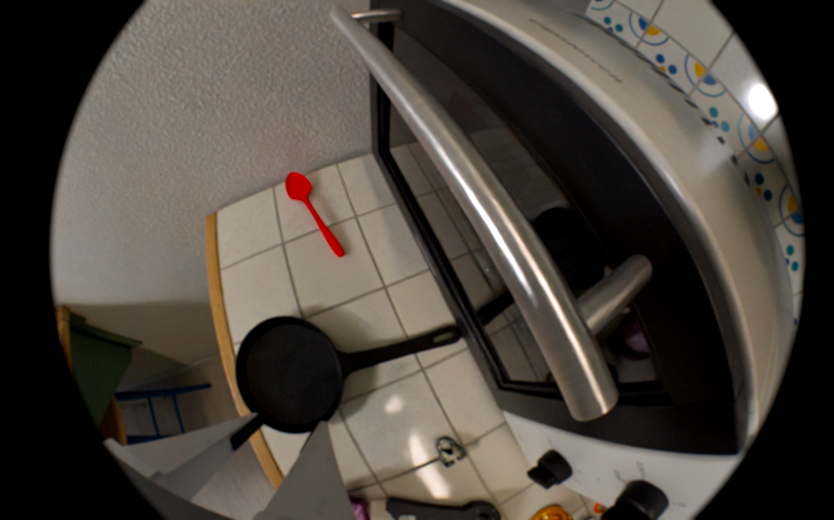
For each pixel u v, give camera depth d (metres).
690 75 0.150
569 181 0.077
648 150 0.055
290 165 0.322
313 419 0.214
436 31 0.102
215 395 0.844
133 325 0.365
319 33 0.182
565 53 0.073
